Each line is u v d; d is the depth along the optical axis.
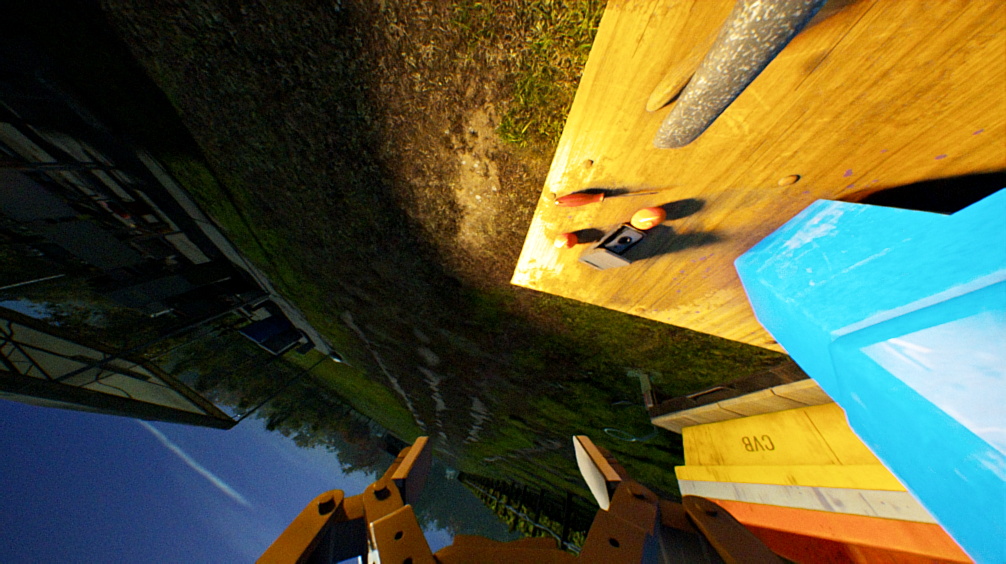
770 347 0.419
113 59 1.251
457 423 5.582
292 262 2.338
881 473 0.345
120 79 1.357
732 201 0.296
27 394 2.100
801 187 0.264
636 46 0.239
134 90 1.385
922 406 0.131
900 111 0.207
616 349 1.339
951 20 0.173
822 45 0.199
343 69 0.840
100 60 1.295
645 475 2.709
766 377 0.524
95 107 1.683
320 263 2.099
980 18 0.169
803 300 0.219
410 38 0.699
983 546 0.137
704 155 0.276
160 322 10.774
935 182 0.226
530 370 1.974
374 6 0.679
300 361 9.988
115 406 2.642
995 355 0.118
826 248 0.221
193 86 1.185
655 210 0.313
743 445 0.546
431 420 7.159
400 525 0.064
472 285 1.428
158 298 2.850
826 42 0.198
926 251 0.161
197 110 1.295
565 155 0.332
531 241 0.459
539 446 3.908
